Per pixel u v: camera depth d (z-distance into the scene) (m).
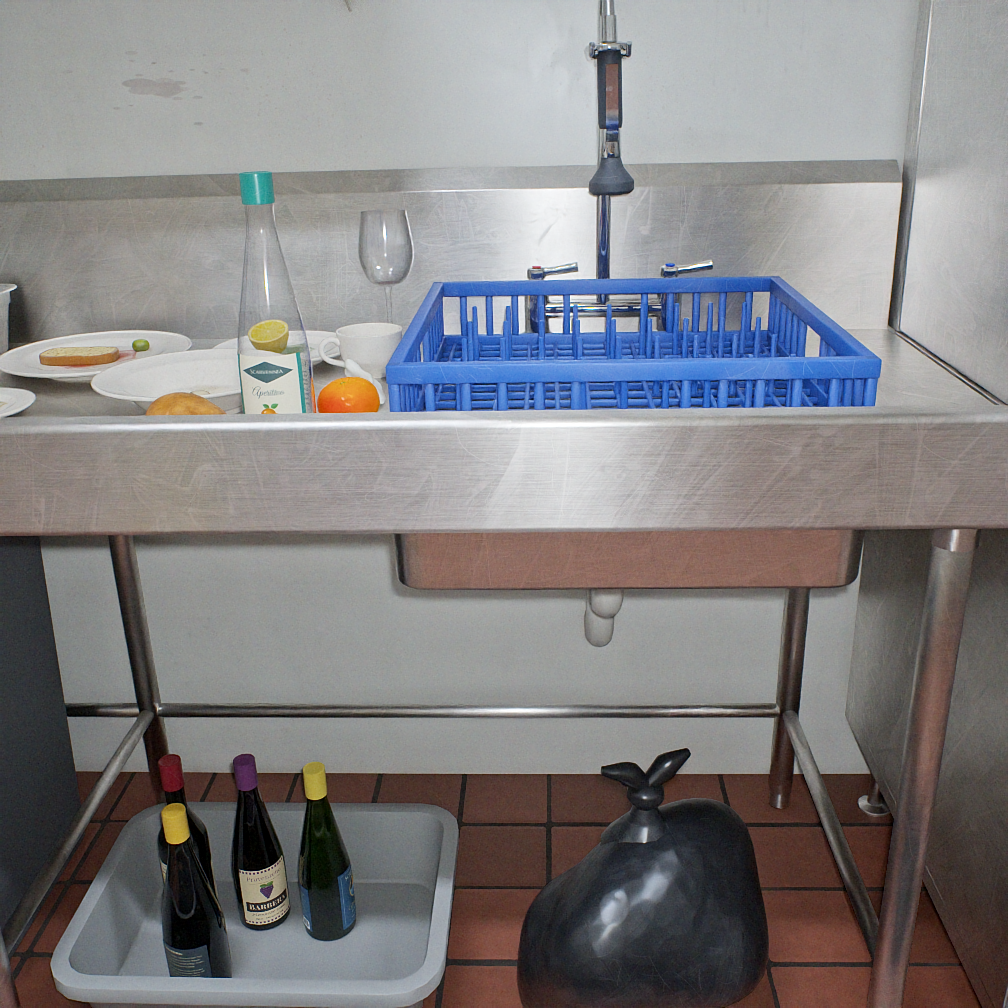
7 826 1.595
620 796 1.955
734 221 1.591
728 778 1.997
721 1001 1.365
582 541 1.131
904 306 1.589
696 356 1.260
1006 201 1.228
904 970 1.268
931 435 0.968
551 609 1.896
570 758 2.010
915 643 1.543
